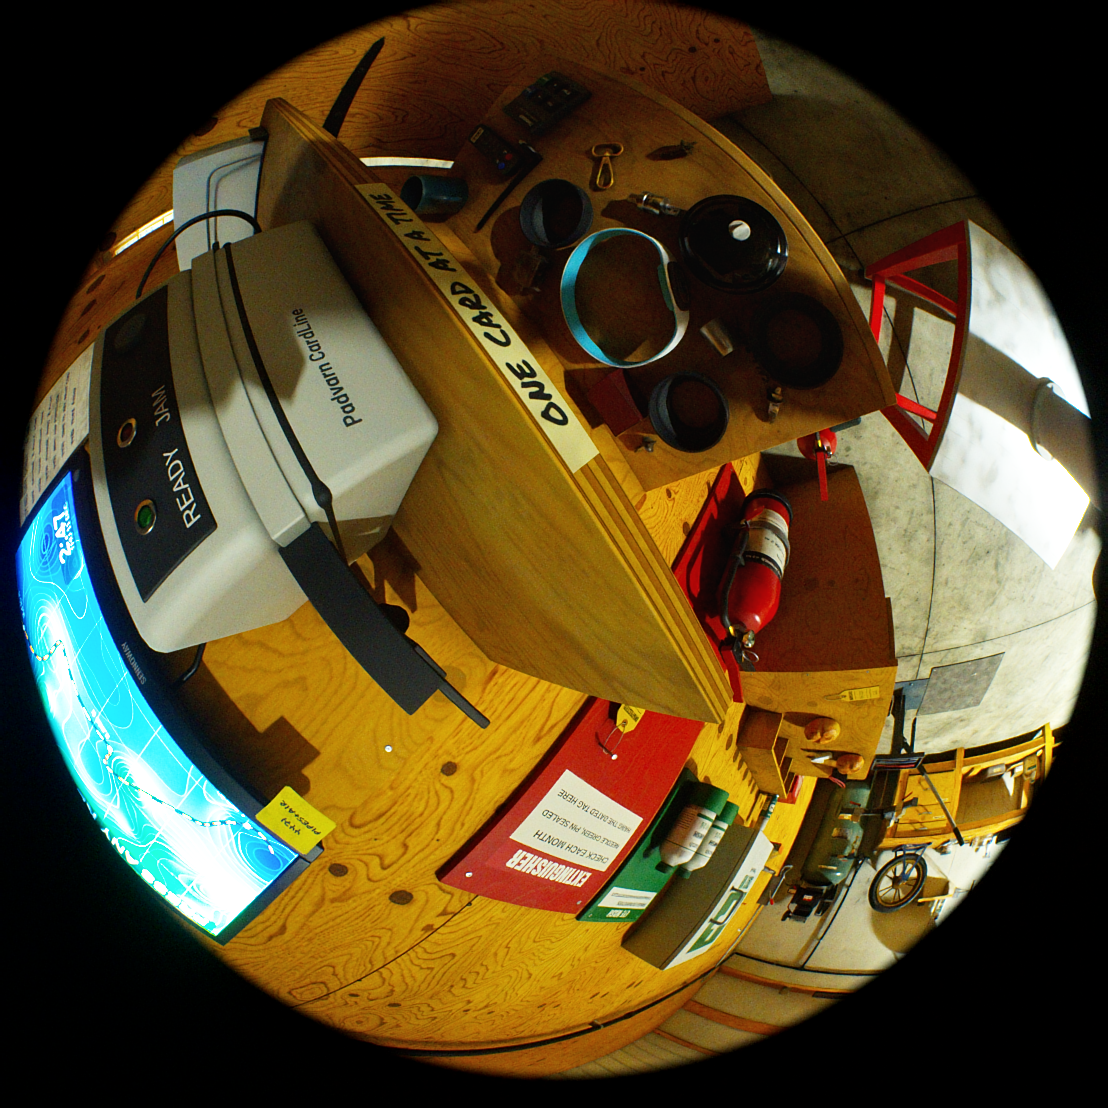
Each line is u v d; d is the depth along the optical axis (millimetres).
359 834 175
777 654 575
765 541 562
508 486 101
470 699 292
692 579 553
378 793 206
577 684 181
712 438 361
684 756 463
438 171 396
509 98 136
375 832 186
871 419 715
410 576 274
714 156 136
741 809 627
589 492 86
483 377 78
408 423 87
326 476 70
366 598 80
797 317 221
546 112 145
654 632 99
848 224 342
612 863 322
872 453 774
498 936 189
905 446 651
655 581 96
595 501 86
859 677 391
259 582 71
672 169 174
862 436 775
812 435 660
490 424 88
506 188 272
